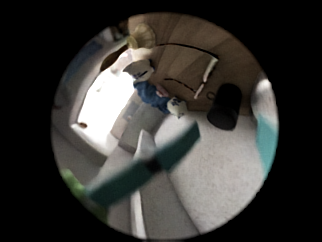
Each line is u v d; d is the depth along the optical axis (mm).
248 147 59
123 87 4265
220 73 72
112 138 1471
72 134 322
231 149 97
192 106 288
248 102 58
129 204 176
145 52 116
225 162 94
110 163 373
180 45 61
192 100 244
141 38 51
